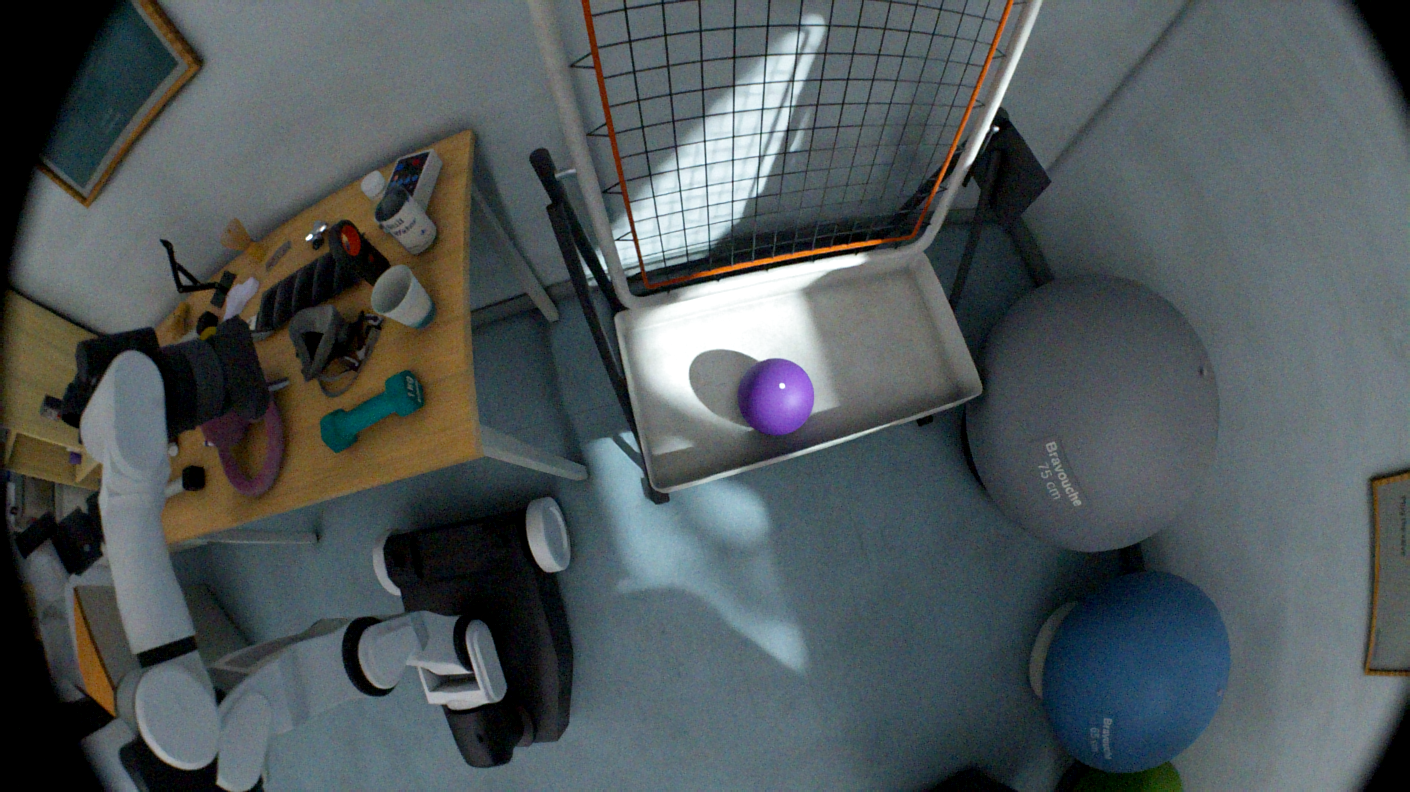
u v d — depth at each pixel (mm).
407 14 367
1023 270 1501
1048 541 902
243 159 386
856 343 1064
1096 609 890
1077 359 718
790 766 1029
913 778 1021
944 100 874
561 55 386
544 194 889
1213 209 654
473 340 1287
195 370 201
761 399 859
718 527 1201
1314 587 402
